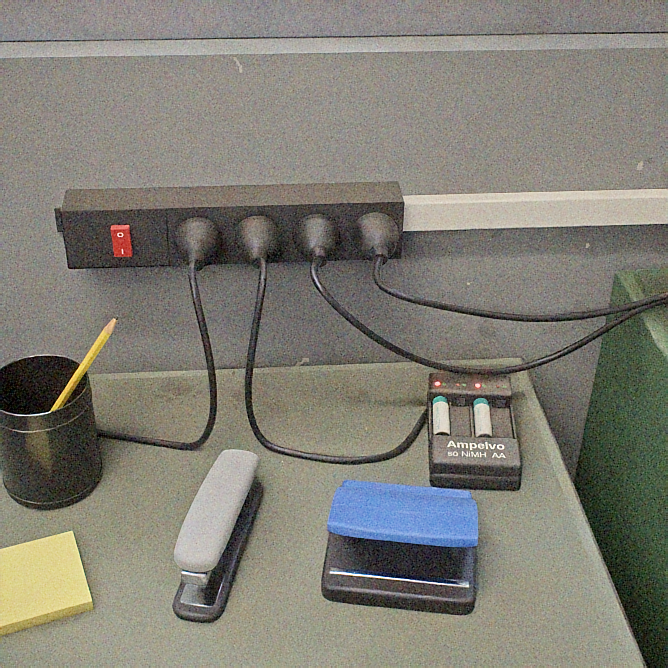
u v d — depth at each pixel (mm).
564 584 800
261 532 840
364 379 1008
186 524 766
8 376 856
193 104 899
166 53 876
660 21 930
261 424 950
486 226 974
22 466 829
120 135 909
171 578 799
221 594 776
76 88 882
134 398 978
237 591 789
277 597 785
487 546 831
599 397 1066
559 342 1078
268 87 896
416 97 913
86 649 744
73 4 878
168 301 1010
